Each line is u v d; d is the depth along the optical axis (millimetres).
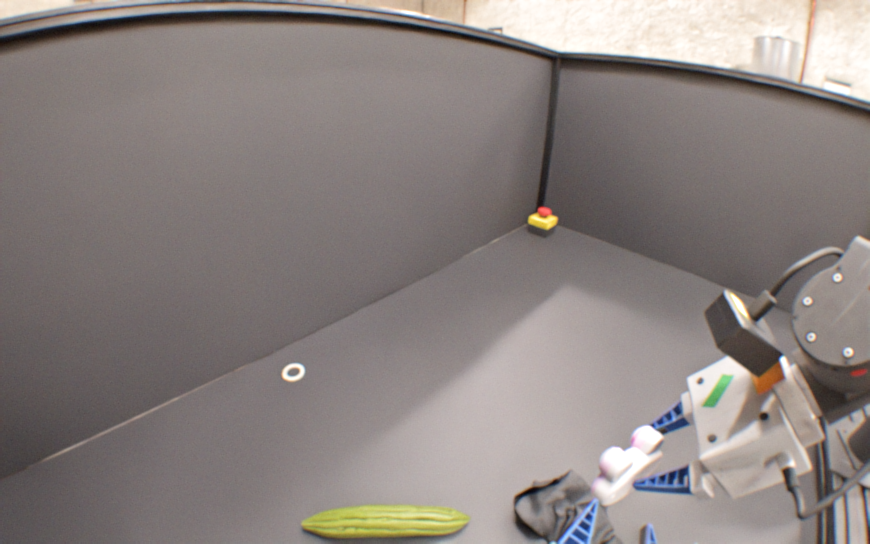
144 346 399
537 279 814
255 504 329
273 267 526
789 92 511
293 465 385
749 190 654
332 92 493
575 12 2391
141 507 289
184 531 279
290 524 314
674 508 308
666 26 1946
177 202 385
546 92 946
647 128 805
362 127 556
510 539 307
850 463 243
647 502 323
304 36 425
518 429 446
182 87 340
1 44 172
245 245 478
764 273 672
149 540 257
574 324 657
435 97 648
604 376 527
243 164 435
